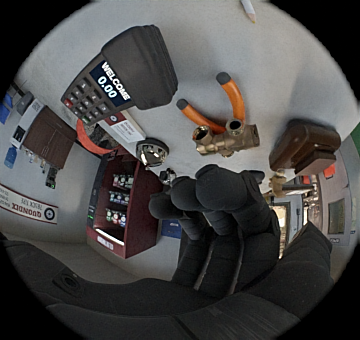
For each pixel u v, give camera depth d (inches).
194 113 5.48
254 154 8.99
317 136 2.73
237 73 3.11
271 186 12.84
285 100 3.21
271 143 6.91
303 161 4.79
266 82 2.91
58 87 20.98
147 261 58.78
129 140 8.61
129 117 6.39
